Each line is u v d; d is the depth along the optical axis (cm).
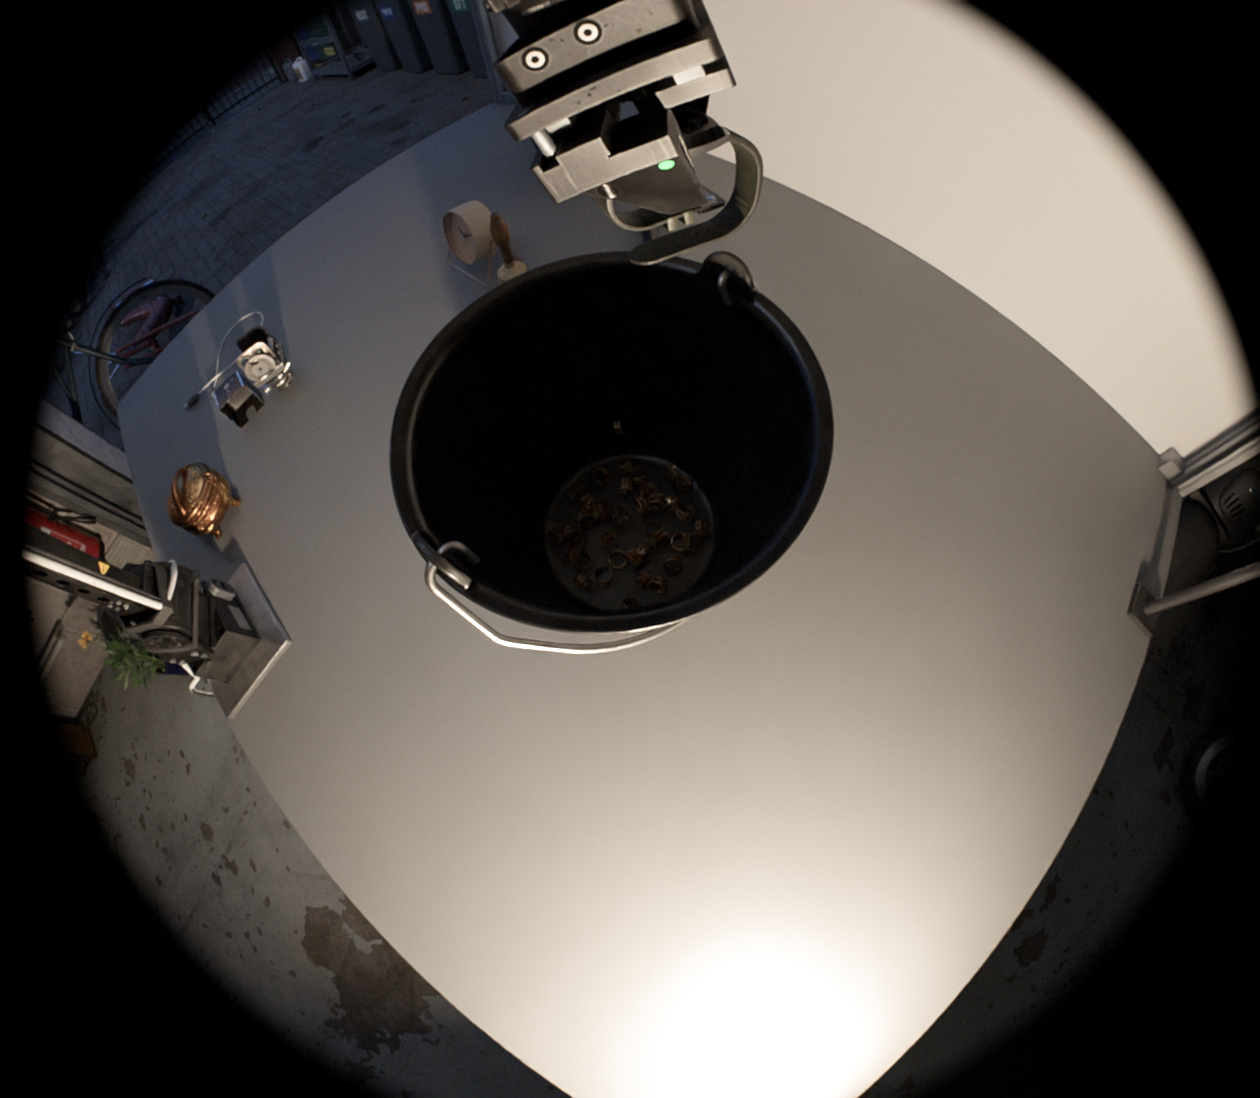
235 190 260.4
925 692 50.1
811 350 33.3
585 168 13.1
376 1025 95.1
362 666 53.2
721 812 47.1
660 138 12.1
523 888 44.7
